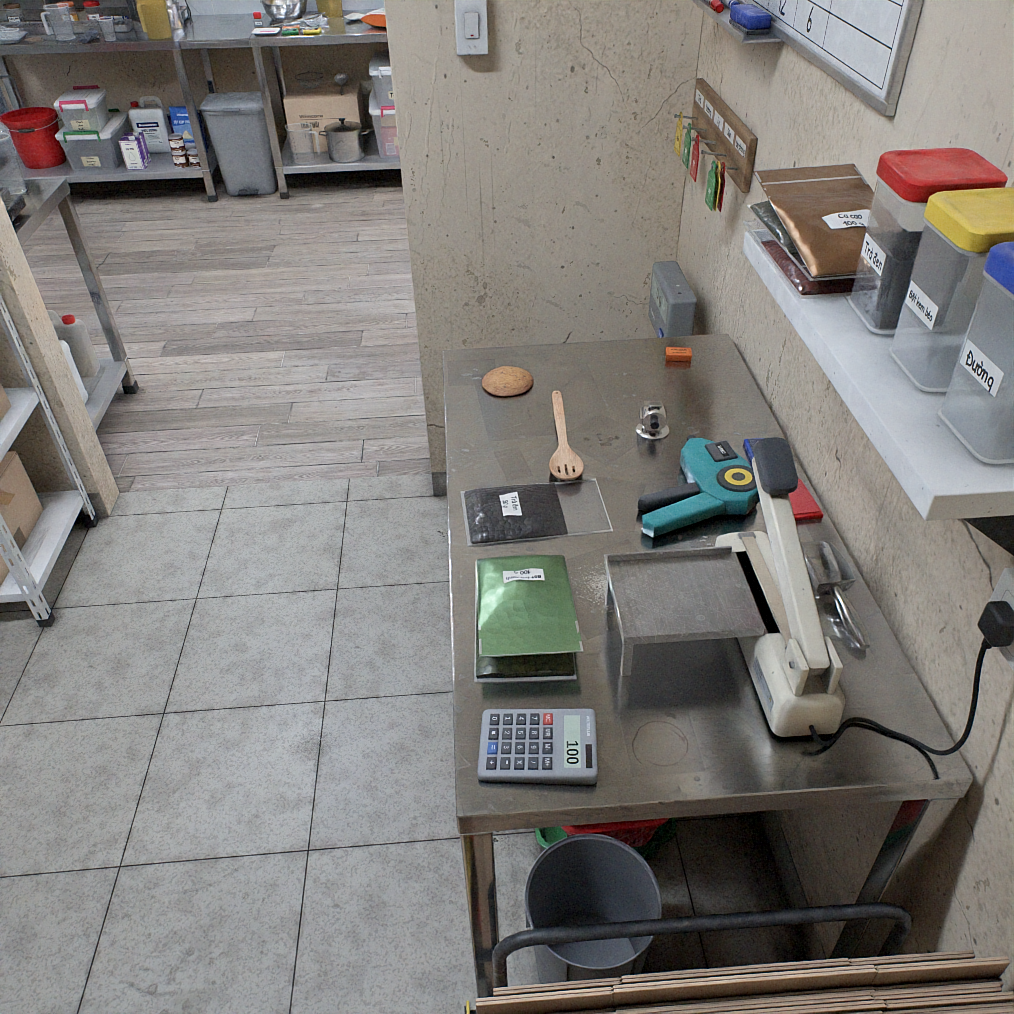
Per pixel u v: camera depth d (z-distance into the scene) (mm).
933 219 826
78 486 2661
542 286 2403
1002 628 914
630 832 1792
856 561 1382
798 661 1038
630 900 1682
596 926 1147
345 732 2143
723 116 1853
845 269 1027
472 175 2198
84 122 4652
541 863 1608
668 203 2280
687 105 2130
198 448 3078
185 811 1991
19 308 2339
